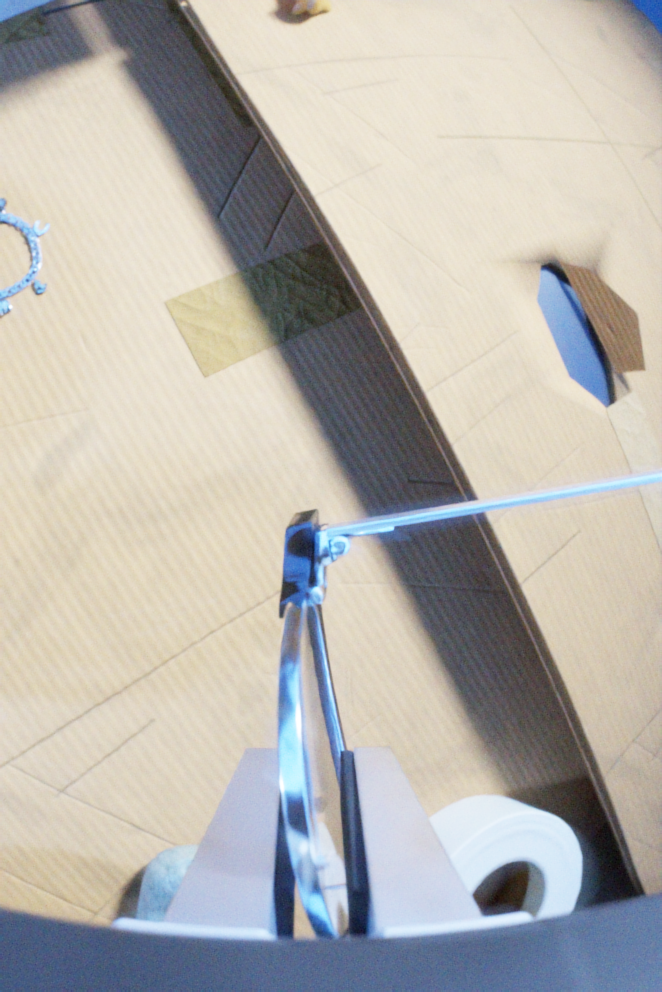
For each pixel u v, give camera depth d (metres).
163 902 0.322
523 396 0.452
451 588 0.469
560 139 0.524
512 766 0.472
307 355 0.447
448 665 0.460
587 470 0.469
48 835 0.337
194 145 0.434
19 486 0.362
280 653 0.075
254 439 0.424
